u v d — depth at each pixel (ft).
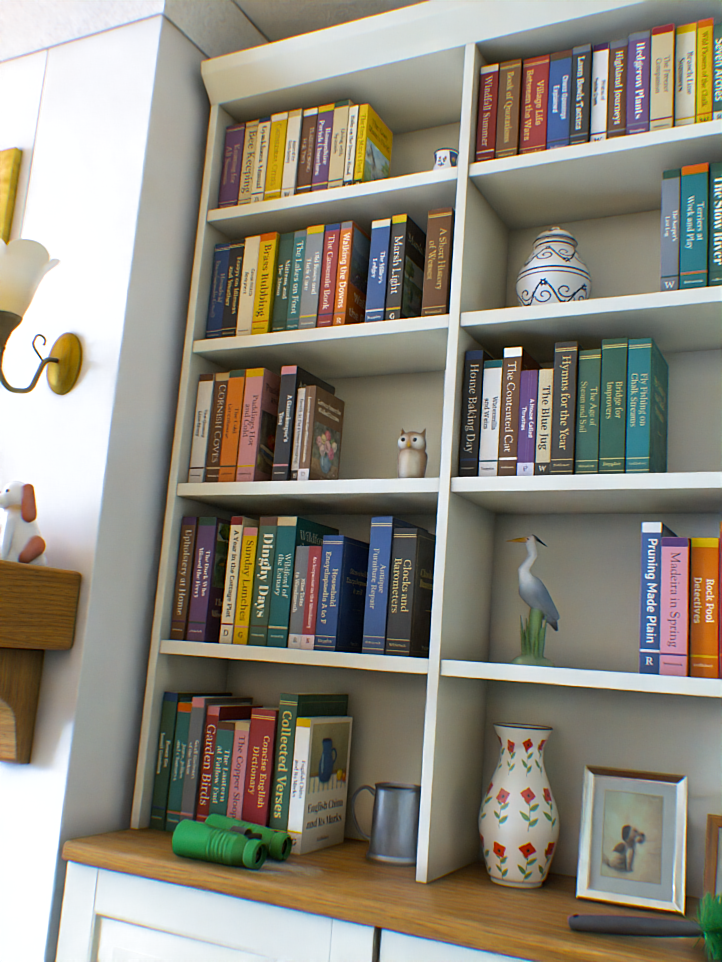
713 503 4.828
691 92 4.971
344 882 4.575
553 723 5.287
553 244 5.327
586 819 4.701
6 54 6.620
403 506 5.637
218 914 4.620
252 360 6.098
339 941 4.318
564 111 5.272
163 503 5.964
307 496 5.528
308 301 5.769
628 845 4.605
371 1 6.202
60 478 5.657
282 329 5.857
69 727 5.259
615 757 5.105
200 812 5.443
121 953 4.826
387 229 5.637
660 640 4.475
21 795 5.318
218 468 5.872
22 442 5.859
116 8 6.155
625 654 5.186
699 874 4.814
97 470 5.538
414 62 5.735
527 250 5.925
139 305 5.797
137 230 5.794
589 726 5.197
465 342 5.283
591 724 5.194
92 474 5.549
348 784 5.764
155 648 5.684
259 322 5.906
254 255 6.038
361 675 5.866
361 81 5.963
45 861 5.153
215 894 4.648
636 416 4.742
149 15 6.069
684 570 4.488
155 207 5.949
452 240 5.479
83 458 5.605
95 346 5.740
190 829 4.820
